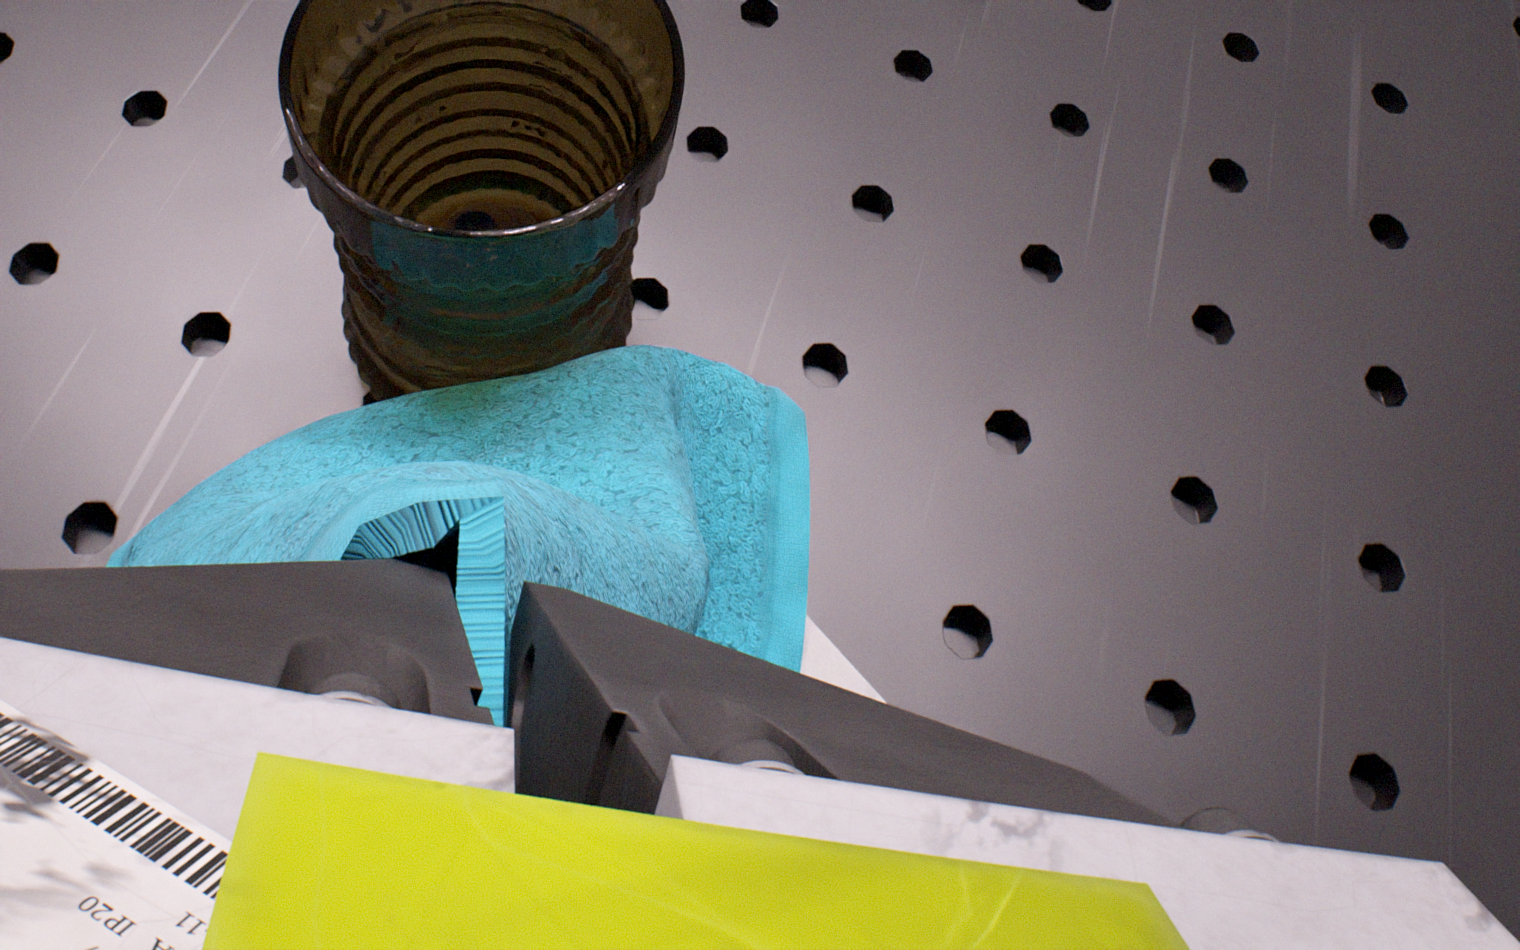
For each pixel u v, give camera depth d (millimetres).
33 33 388
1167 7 446
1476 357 380
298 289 351
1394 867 65
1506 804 308
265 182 369
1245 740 311
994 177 398
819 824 58
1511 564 344
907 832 59
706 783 59
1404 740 314
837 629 316
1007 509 338
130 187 363
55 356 333
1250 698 317
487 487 118
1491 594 338
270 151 375
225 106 382
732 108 402
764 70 411
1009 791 73
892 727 85
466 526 112
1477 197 414
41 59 384
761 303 365
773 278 369
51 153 366
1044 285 378
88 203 359
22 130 369
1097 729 309
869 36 424
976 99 414
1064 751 305
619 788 71
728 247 374
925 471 342
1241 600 331
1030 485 342
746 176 388
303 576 98
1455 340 382
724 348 355
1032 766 81
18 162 363
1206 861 62
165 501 315
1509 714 320
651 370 306
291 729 55
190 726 53
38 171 362
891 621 318
